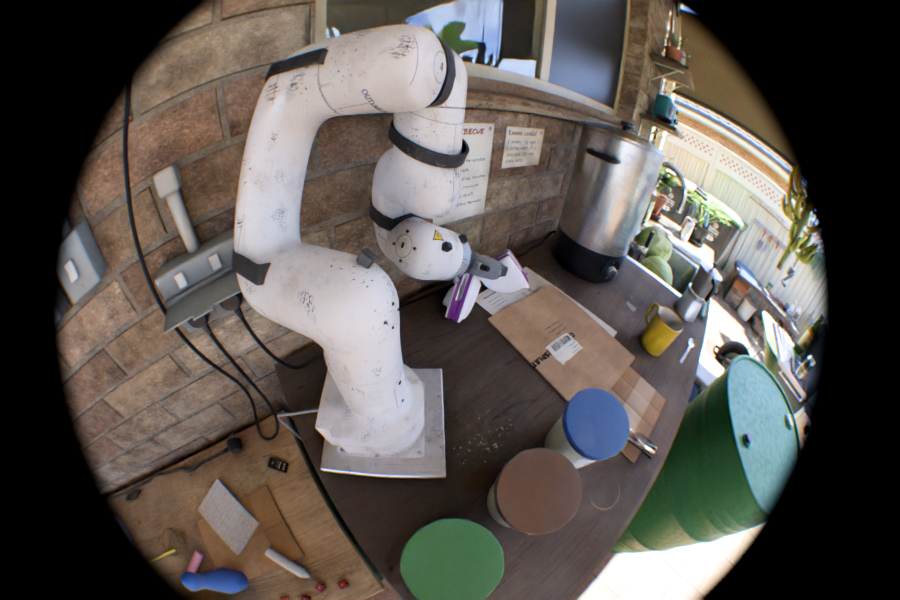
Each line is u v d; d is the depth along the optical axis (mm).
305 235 386
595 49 552
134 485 268
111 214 141
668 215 2259
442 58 147
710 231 1860
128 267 194
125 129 87
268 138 173
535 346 514
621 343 531
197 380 367
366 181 397
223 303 279
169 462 374
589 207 567
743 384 438
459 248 376
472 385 458
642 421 390
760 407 369
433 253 336
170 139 163
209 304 242
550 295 619
